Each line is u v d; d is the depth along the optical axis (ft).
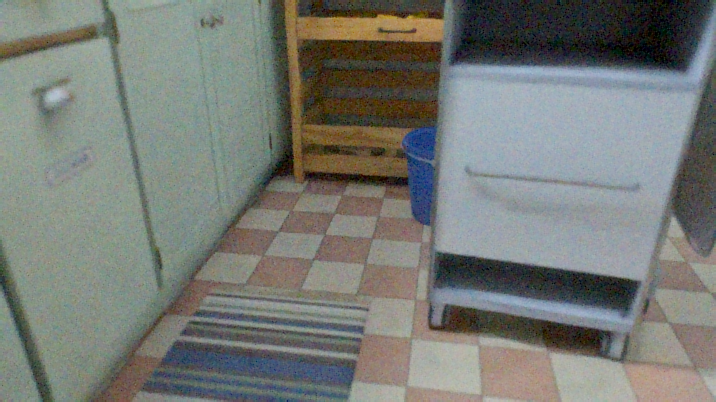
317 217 5.759
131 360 3.738
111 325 3.290
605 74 2.974
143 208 3.638
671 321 4.123
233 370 3.619
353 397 3.423
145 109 3.533
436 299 3.857
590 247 3.364
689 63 2.984
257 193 6.330
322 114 7.423
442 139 3.330
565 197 3.275
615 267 3.372
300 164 6.483
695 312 4.226
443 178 3.450
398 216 5.778
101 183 3.099
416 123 7.442
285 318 4.134
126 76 3.274
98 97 3.020
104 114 3.084
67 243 2.843
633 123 2.989
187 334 3.962
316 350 3.800
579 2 3.925
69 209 2.841
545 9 4.007
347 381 3.526
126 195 3.358
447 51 3.096
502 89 3.113
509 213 3.422
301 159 6.452
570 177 3.215
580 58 3.426
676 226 5.555
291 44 5.875
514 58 3.431
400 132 6.137
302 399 3.383
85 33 2.977
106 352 3.257
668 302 4.347
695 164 3.635
